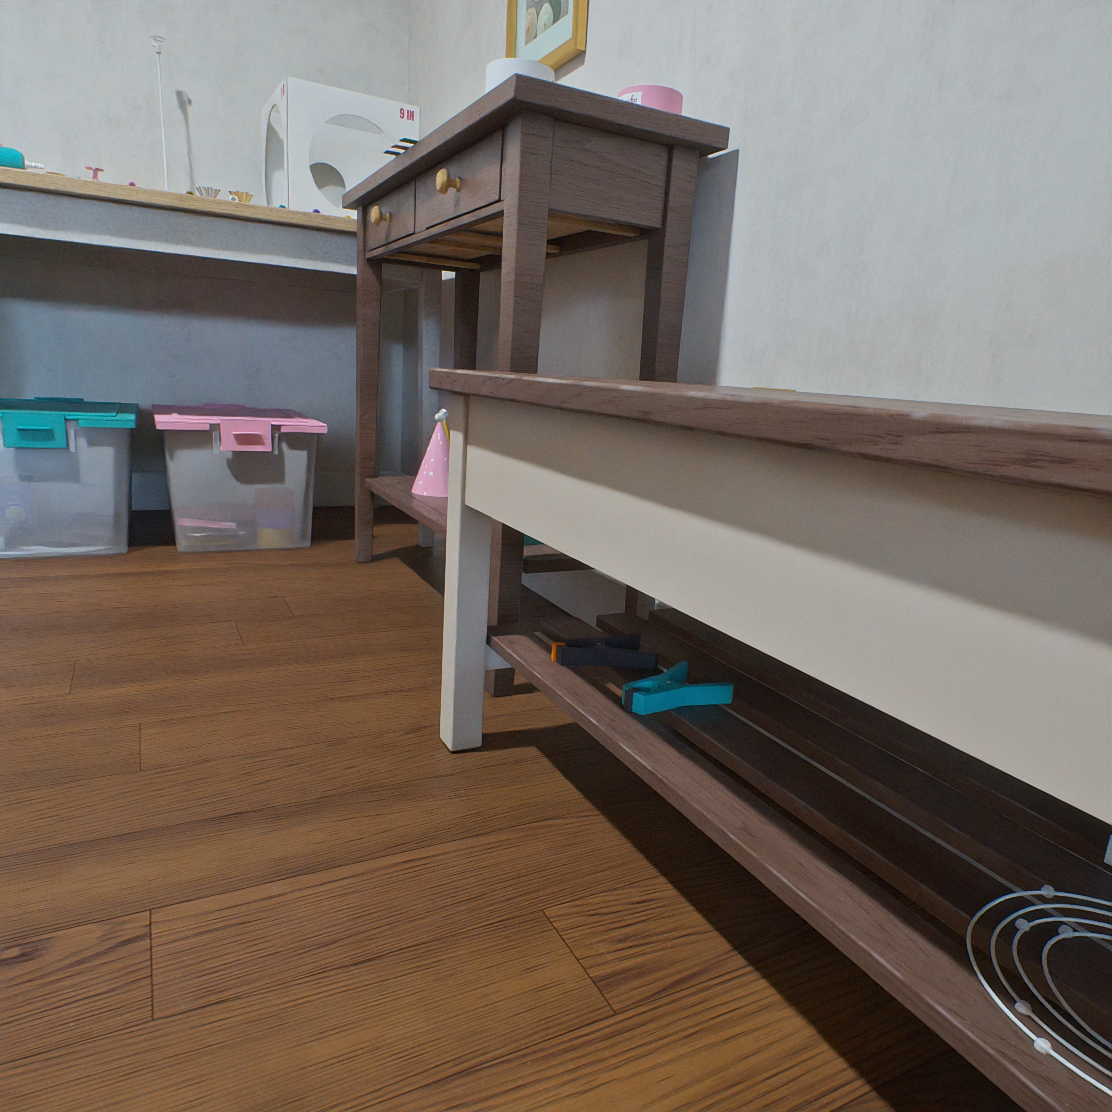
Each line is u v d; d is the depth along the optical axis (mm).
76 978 591
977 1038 401
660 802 889
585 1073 540
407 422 2478
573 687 809
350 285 2297
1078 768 312
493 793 884
